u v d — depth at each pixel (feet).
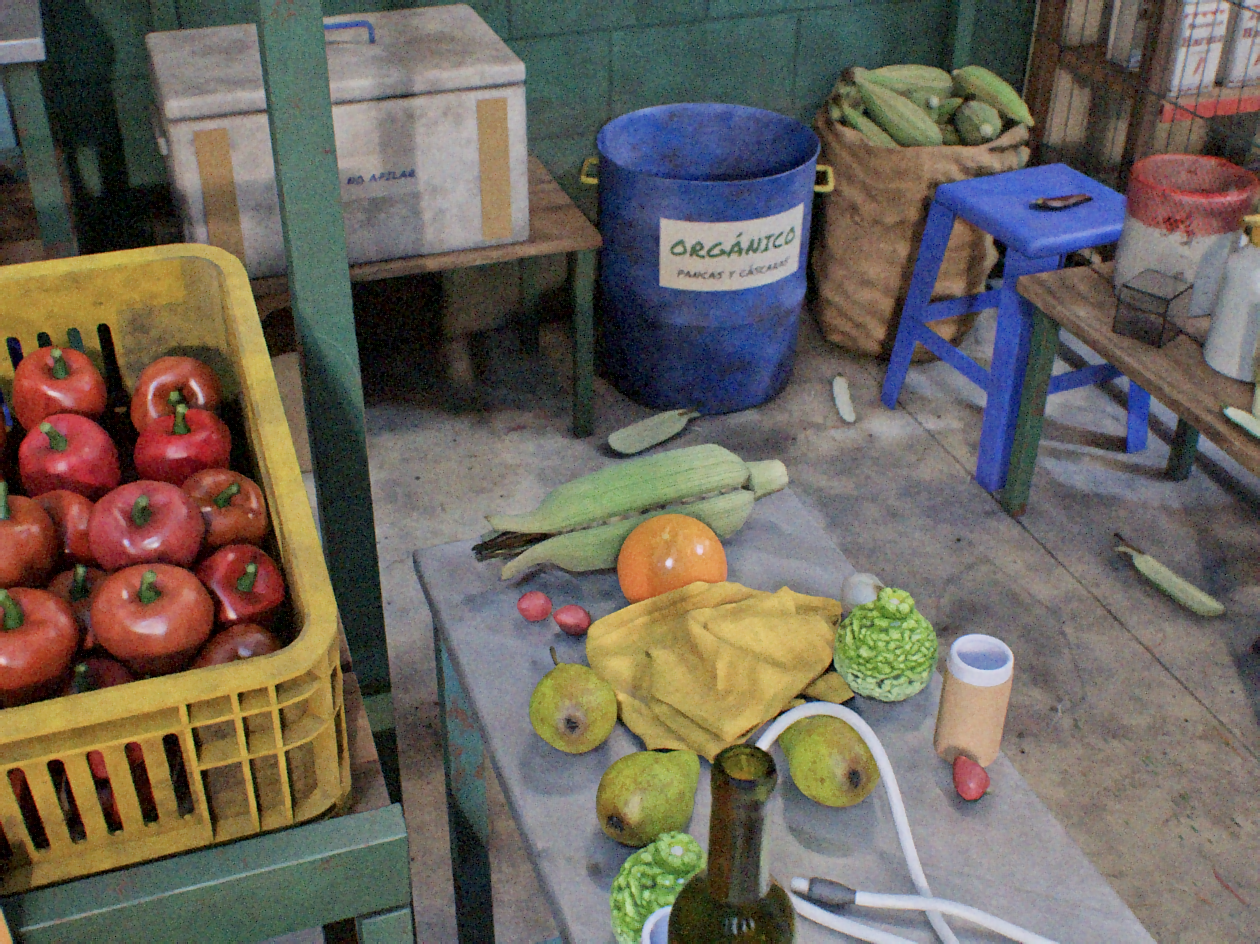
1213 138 11.389
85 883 2.575
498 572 3.780
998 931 2.813
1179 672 7.292
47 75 8.099
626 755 3.011
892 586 7.859
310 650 2.450
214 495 2.841
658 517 3.565
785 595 3.579
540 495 8.560
